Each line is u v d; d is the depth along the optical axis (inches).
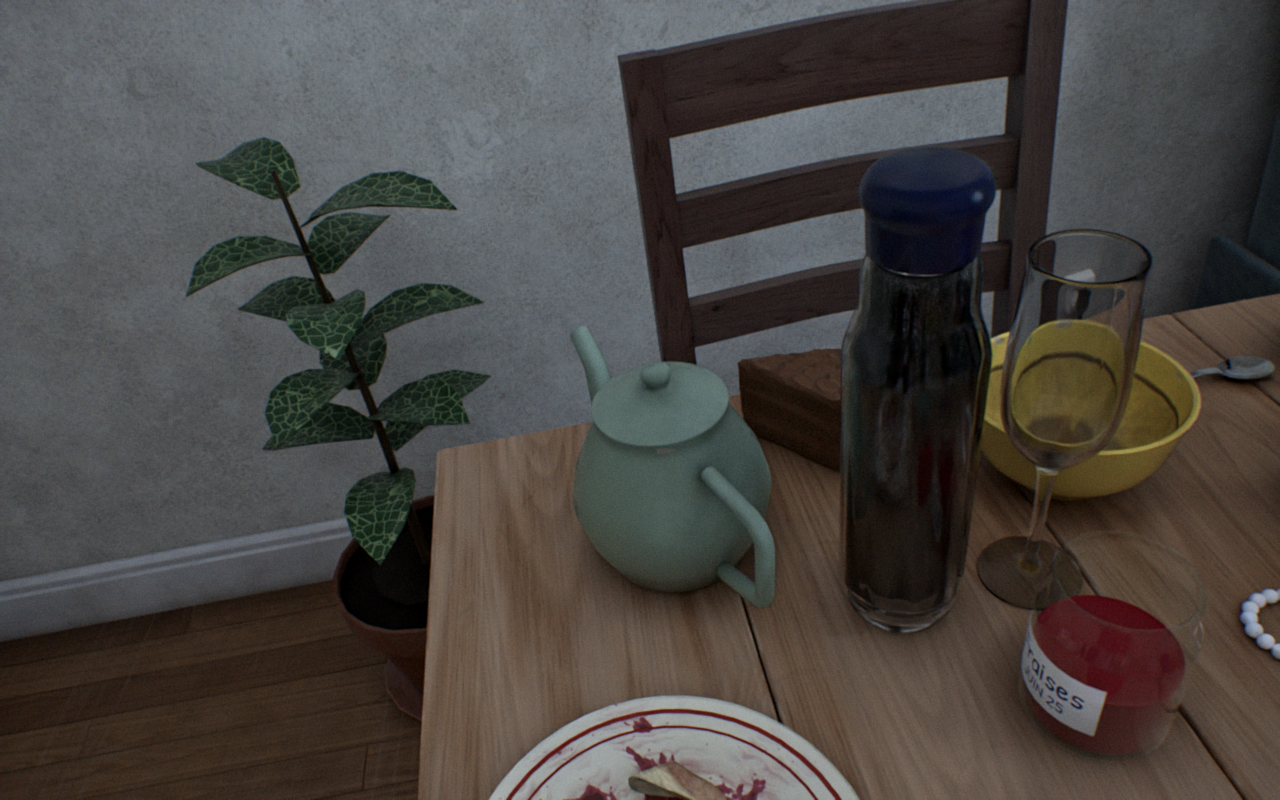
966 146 35.07
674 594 22.84
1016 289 38.00
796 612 21.88
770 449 26.67
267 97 47.29
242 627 64.44
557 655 21.85
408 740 55.24
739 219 35.73
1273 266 53.61
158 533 63.22
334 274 53.52
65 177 48.41
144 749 57.37
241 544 64.17
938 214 14.68
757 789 18.07
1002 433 21.79
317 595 65.90
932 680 19.93
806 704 19.89
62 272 51.44
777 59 33.08
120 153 48.03
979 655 20.26
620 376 22.27
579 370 59.55
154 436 58.55
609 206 53.12
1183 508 22.78
